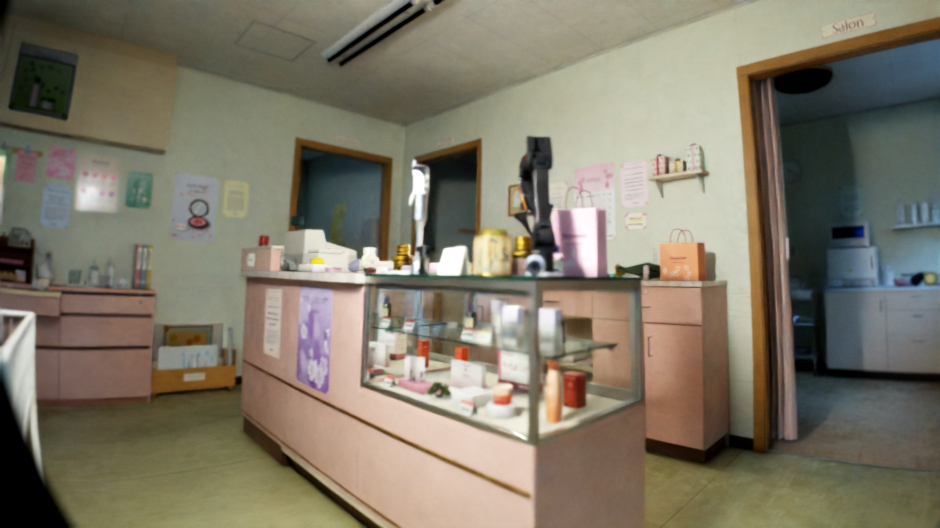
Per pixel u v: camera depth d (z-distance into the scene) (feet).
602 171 11.333
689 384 7.984
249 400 8.664
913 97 13.713
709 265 9.313
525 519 3.798
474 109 14.982
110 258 10.676
